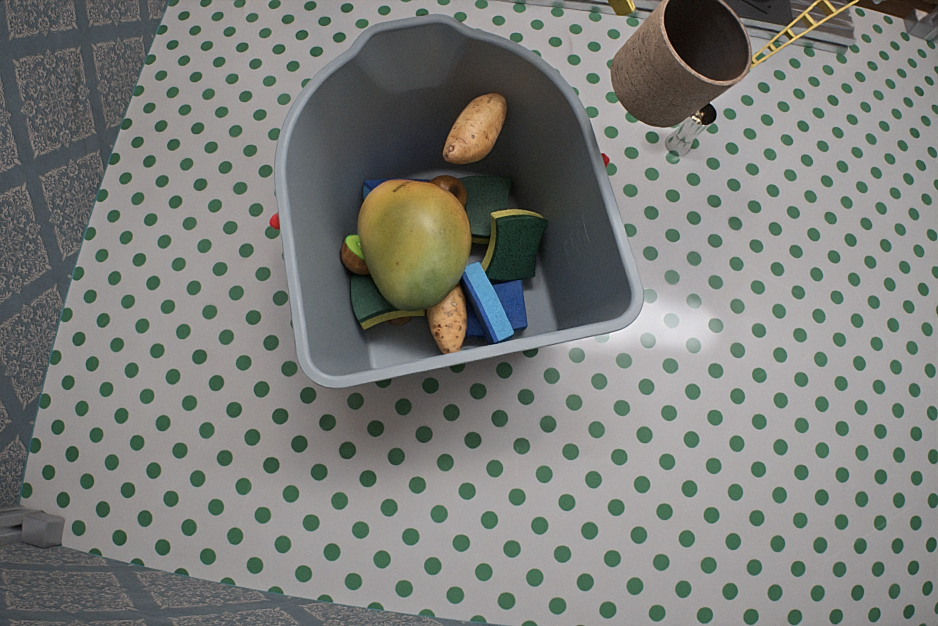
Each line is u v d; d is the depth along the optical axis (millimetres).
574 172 524
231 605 549
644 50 356
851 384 682
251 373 682
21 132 585
